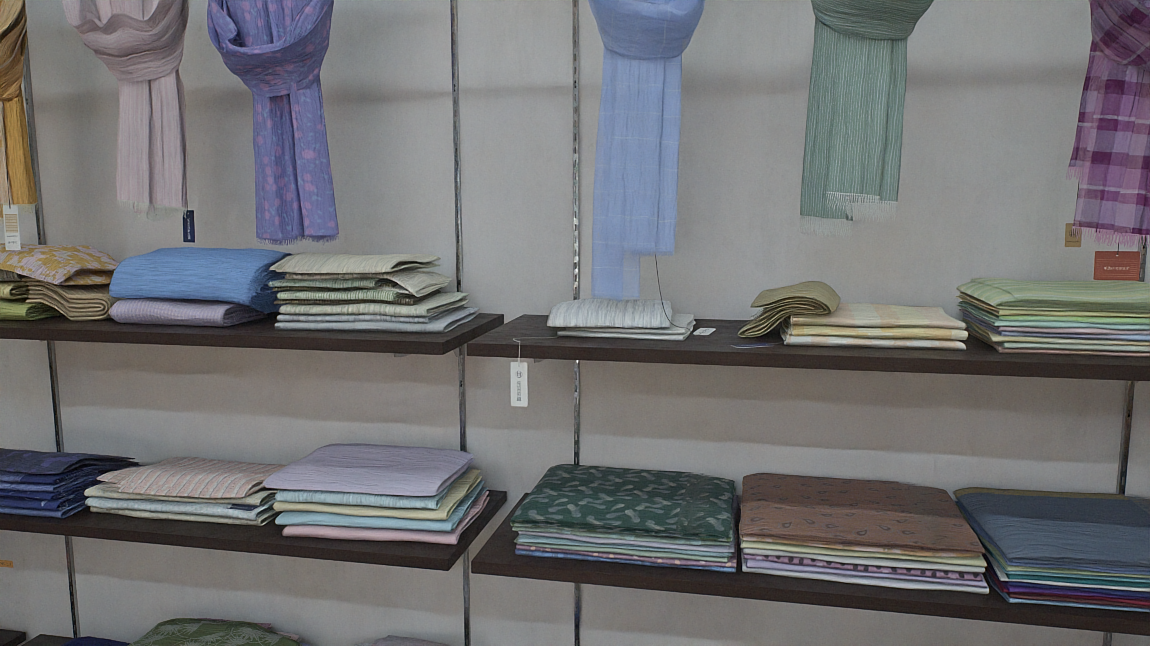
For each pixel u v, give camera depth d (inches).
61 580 82.69
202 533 62.38
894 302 63.10
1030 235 60.56
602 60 65.13
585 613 71.68
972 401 62.91
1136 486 61.36
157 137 62.39
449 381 71.38
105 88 74.37
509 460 71.22
